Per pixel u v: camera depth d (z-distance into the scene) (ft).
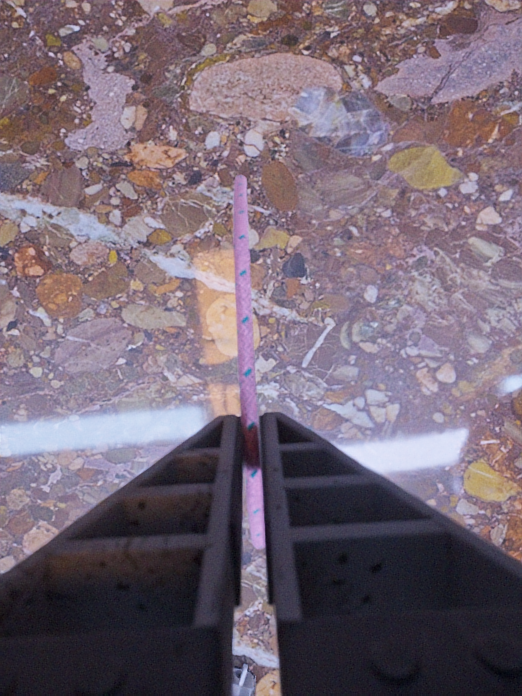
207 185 0.972
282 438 0.380
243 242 0.401
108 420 0.983
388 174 0.975
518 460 0.993
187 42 0.964
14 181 0.969
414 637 0.170
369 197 0.976
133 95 0.966
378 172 0.975
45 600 0.227
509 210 0.979
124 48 0.964
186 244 0.975
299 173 0.974
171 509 0.277
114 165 0.970
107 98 0.966
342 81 0.969
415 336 0.985
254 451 0.372
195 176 0.972
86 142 0.968
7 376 0.979
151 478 0.299
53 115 0.966
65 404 0.982
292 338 0.982
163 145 0.970
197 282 0.978
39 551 0.228
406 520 0.256
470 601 0.222
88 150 0.968
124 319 0.978
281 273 0.979
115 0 0.961
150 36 0.964
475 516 0.996
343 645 0.168
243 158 0.972
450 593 0.234
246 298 0.376
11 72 0.963
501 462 0.993
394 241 0.979
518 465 0.994
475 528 0.996
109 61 0.964
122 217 0.973
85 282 0.975
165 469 0.313
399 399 0.988
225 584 0.210
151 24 0.963
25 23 0.961
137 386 0.982
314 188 0.975
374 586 0.235
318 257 0.978
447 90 0.972
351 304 0.982
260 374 0.984
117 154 0.969
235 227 0.418
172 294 0.978
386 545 0.230
